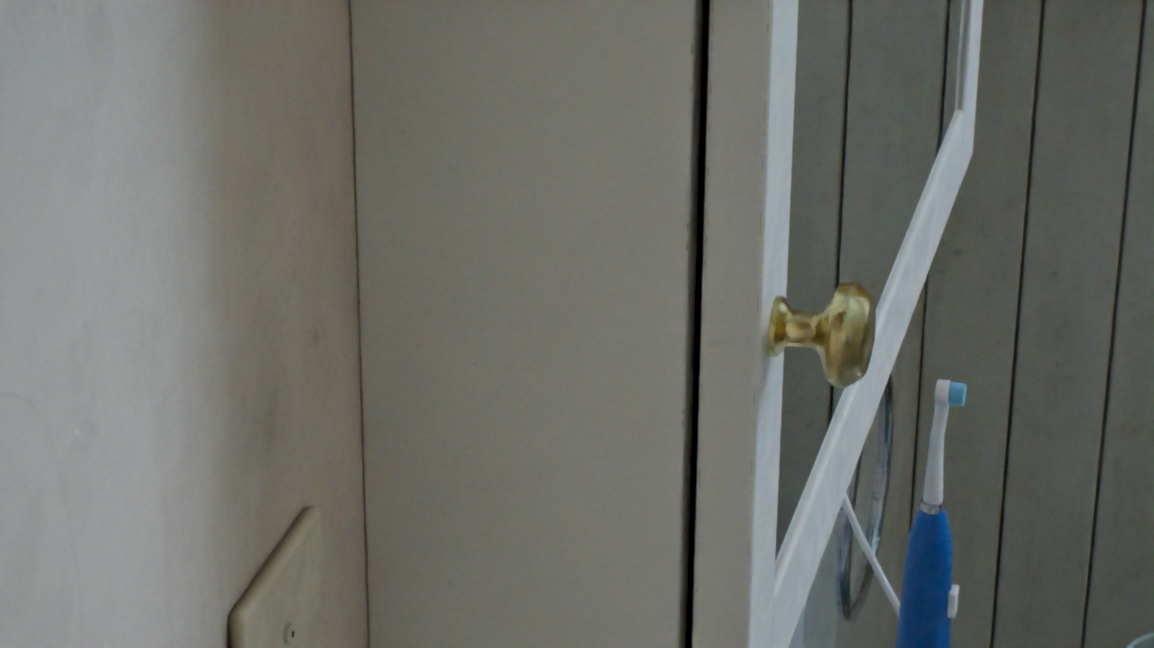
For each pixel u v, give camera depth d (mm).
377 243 941
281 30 850
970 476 2474
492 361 949
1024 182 2348
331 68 899
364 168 930
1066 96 2308
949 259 2394
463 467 969
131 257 759
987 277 2392
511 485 967
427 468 973
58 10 696
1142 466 2429
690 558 1095
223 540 854
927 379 2446
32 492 715
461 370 953
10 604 710
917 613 1592
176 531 815
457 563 986
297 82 870
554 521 969
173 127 777
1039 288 2384
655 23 883
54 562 734
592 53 893
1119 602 2489
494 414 957
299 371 903
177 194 786
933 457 1559
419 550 988
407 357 956
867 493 2204
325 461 940
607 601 977
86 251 730
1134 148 2312
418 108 916
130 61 743
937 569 1580
